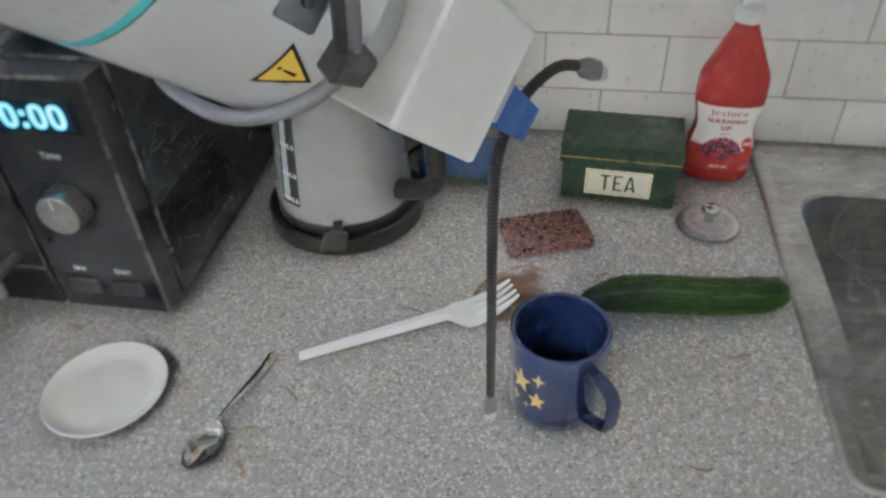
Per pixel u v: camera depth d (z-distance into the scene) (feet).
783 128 3.077
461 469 1.929
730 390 2.101
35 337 2.365
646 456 1.941
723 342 2.246
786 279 2.453
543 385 1.878
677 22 2.866
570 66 1.374
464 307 2.378
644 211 2.776
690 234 2.632
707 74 2.673
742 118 2.725
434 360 2.229
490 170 1.367
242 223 2.805
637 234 2.670
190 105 0.832
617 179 2.754
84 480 1.943
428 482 1.902
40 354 2.305
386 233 2.631
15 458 2.004
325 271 2.569
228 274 2.575
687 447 1.958
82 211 2.063
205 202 2.532
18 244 2.266
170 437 2.041
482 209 2.822
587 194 2.829
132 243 2.181
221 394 2.154
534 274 2.516
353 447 1.994
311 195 2.535
